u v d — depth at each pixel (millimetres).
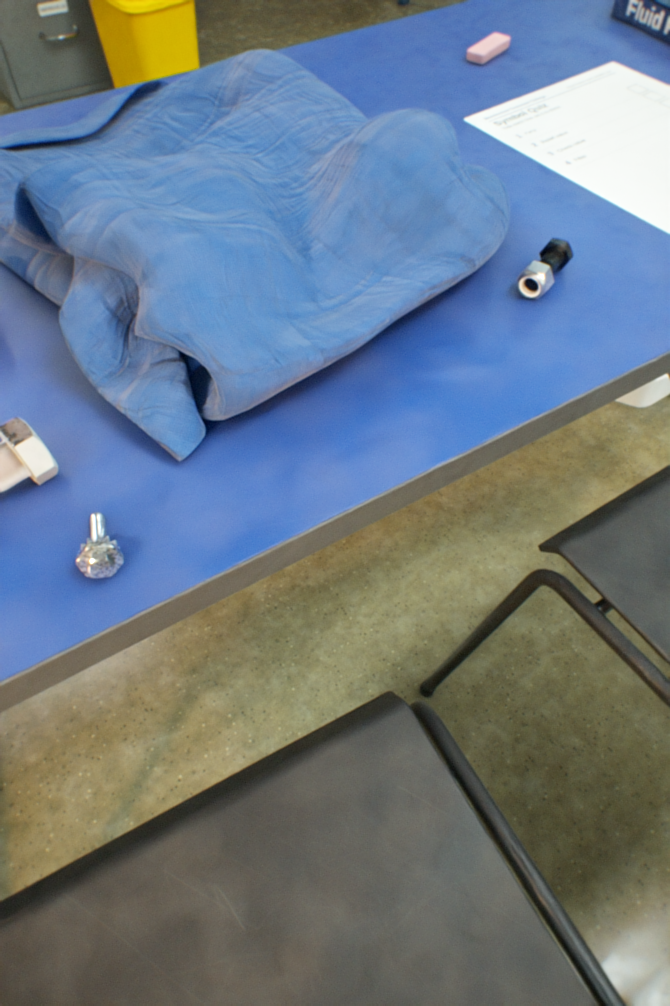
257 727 1107
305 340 440
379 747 635
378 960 545
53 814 1031
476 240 507
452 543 1317
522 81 769
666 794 1047
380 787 615
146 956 543
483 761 1075
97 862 585
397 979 538
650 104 733
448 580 1268
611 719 1114
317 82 611
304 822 598
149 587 387
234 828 594
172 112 674
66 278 515
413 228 497
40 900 565
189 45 2166
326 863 581
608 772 1066
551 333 517
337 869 579
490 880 577
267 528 411
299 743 654
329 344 441
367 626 1213
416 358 501
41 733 1103
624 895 968
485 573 1277
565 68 787
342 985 535
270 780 617
